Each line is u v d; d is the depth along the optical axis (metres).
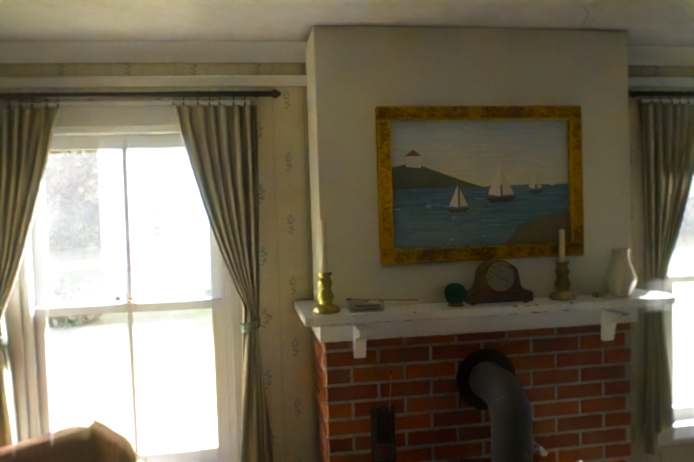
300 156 2.879
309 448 2.928
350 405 2.636
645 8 2.454
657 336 3.078
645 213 3.071
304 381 2.914
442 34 2.640
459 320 2.672
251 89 2.836
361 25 2.589
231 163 2.777
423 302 2.665
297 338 2.903
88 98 2.732
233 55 2.805
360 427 2.646
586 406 2.797
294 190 2.880
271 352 2.887
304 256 2.896
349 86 2.588
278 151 2.863
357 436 2.652
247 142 2.754
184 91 2.718
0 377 2.617
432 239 2.649
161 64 2.773
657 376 3.088
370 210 2.618
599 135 2.762
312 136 2.725
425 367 2.680
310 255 2.900
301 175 2.882
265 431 2.783
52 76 2.706
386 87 2.612
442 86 2.647
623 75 2.770
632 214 3.137
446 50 2.645
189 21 2.456
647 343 3.114
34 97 2.619
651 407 3.078
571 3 2.375
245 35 2.679
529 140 2.700
